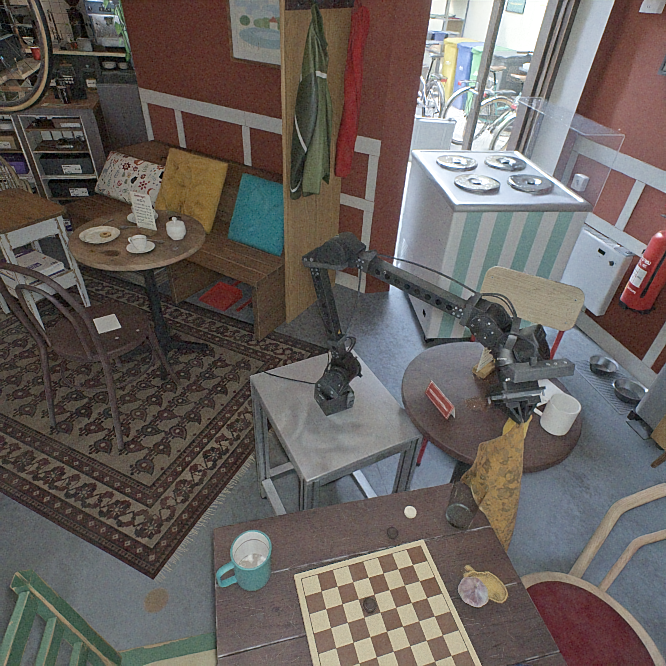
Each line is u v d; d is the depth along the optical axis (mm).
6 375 2463
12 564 1713
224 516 1886
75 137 3550
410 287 1065
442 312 2651
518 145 3302
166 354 2538
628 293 2469
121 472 2024
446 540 1070
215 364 2602
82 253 2033
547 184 2487
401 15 2303
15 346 2648
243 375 2541
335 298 3205
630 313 2673
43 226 2519
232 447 2153
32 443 2127
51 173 3422
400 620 923
